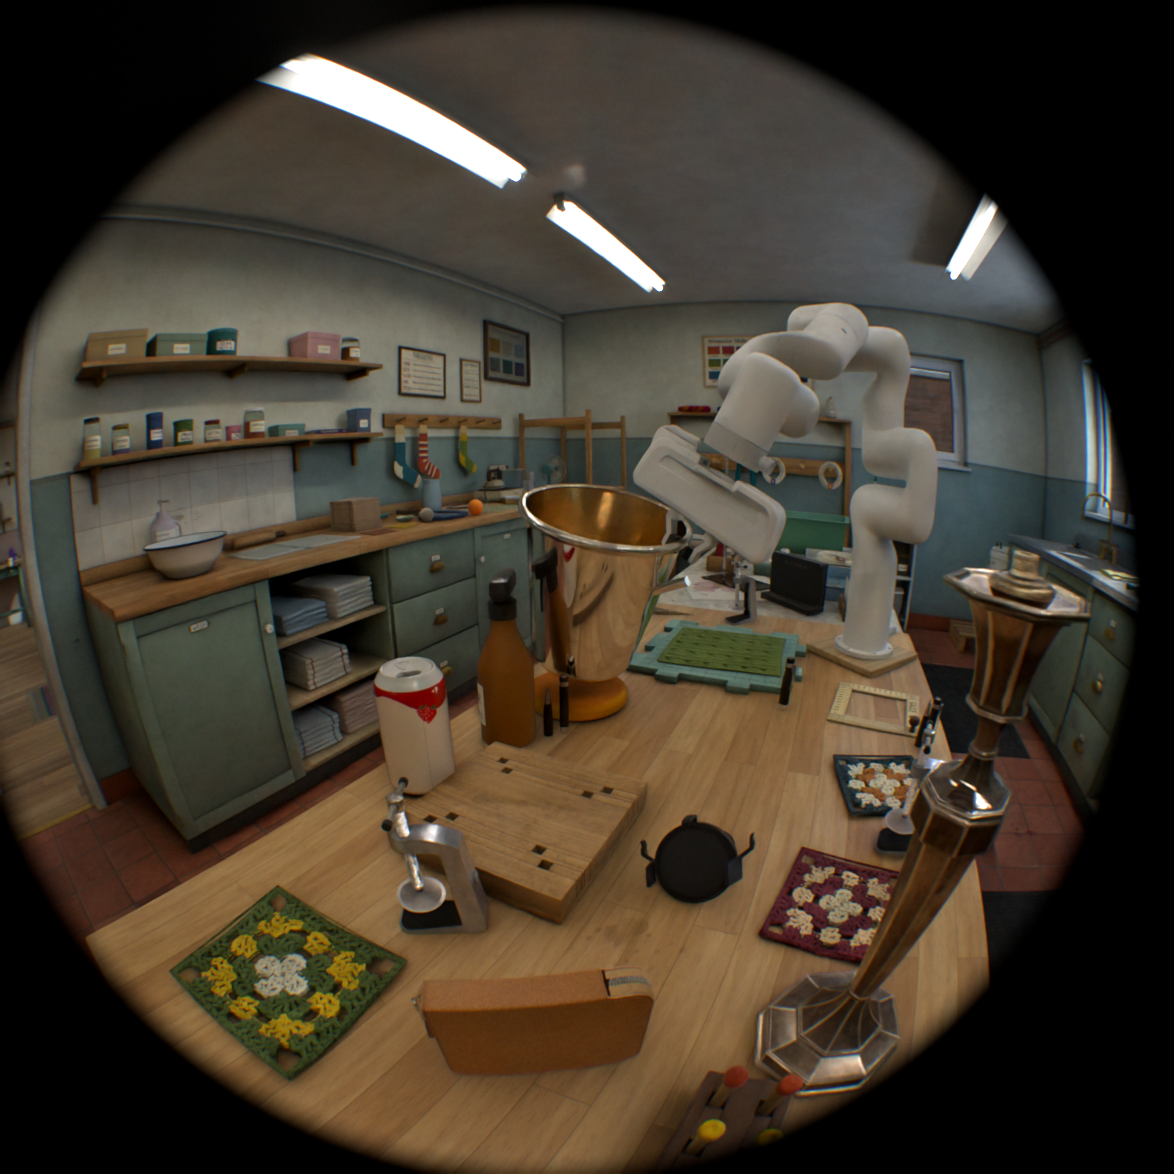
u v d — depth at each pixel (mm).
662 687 828
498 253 2747
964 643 2849
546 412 4297
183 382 1682
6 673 2500
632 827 500
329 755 1904
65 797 1421
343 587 1978
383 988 295
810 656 917
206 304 1668
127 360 1286
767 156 1403
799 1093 180
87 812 1387
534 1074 231
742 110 1115
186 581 1407
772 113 1088
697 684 832
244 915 343
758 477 3873
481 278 3213
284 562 1635
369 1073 218
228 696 1479
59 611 1315
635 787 515
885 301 2845
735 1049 234
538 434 4228
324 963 308
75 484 1320
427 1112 193
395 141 1358
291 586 2039
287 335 2101
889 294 2680
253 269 1820
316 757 1882
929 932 284
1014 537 2298
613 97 1146
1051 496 2503
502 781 533
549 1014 208
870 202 1540
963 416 2962
